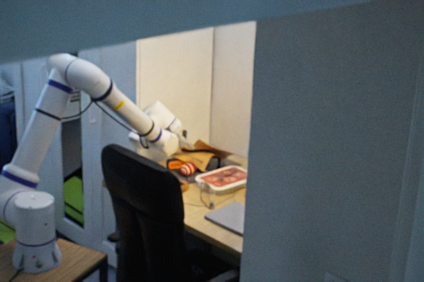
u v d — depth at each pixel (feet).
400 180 6.001
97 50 12.282
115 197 9.788
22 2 2.111
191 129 12.938
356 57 6.028
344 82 6.174
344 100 6.217
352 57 6.056
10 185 9.939
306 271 7.001
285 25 6.484
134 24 2.429
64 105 10.176
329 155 6.473
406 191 5.129
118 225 9.980
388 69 5.837
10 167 10.012
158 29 2.510
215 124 13.201
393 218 6.138
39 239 9.640
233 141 12.971
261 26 6.687
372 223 6.307
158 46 11.826
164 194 8.858
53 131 10.168
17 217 9.580
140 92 11.836
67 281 9.575
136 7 2.414
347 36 6.043
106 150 9.555
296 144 6.719
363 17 5.889
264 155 7.041
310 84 6.439
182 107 12.619
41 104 10.080
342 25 6.053
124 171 9.214
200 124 13.066
